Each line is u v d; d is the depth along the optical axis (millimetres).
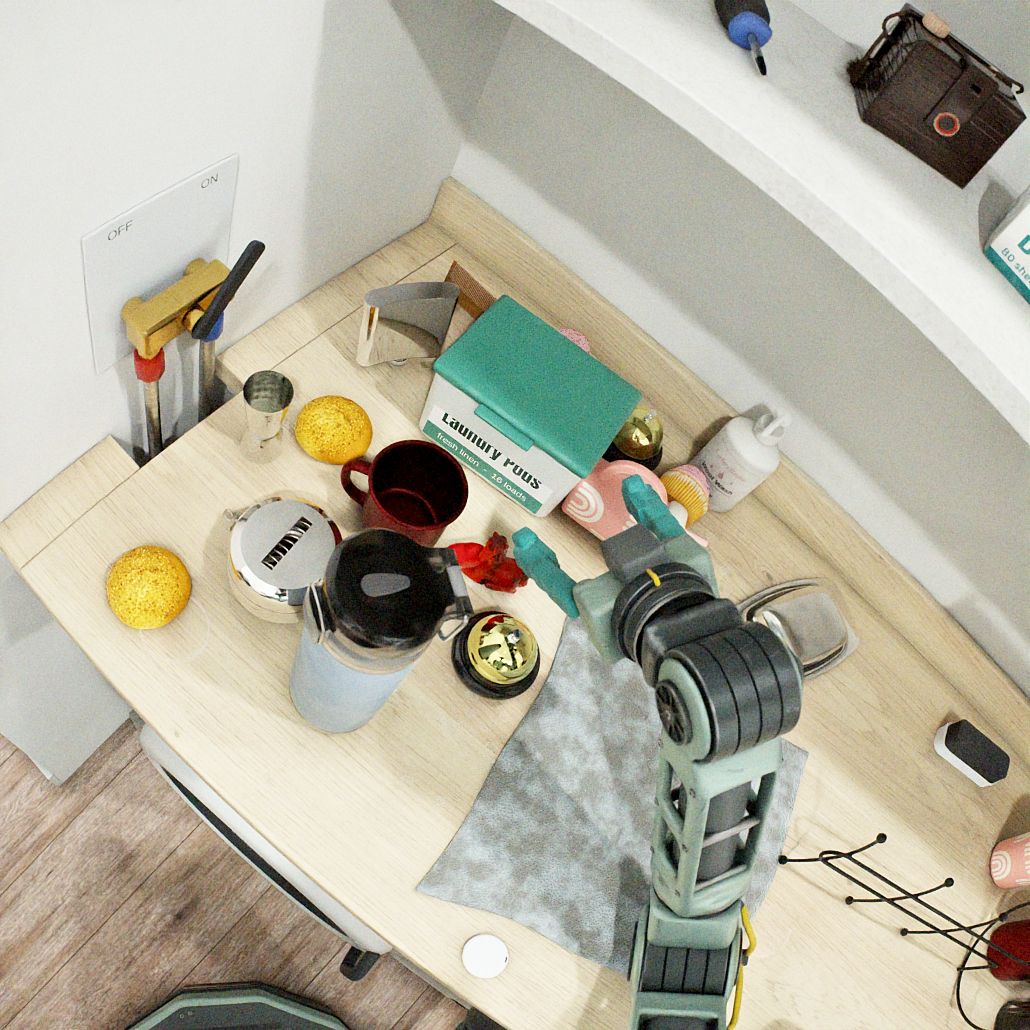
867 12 540
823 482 890
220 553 694
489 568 747
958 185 490
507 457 772
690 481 838
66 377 587
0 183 381
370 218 851
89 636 615
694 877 486
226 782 604
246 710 639
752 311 811
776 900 712
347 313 865
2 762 1254
